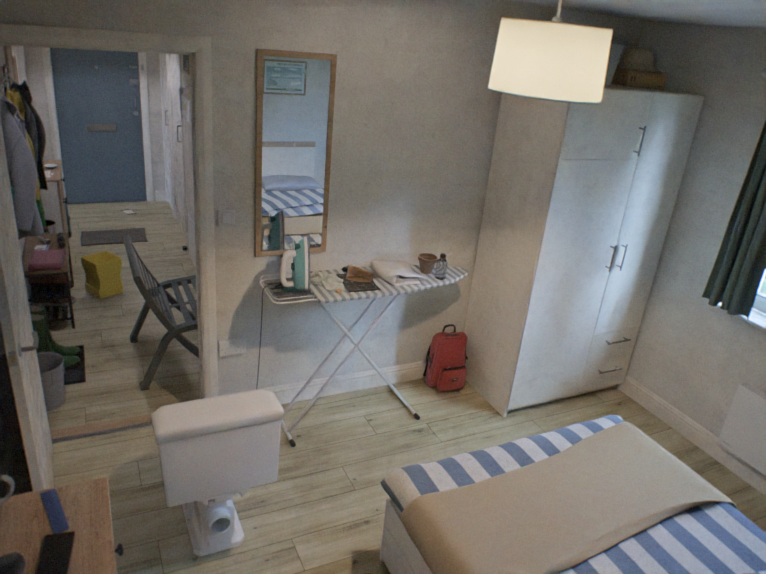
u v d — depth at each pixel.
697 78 3.474
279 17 2.824
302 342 3.610
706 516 2.367
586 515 2.308
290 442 3.348
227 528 2.578
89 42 2.519
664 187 3.579
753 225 3.103
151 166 7.012
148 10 2.577
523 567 2.050
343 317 3.668
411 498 2.338
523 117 3.350
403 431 3.573
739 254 3.184
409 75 3.228
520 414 3.848
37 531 1.552
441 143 3.482
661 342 3.896
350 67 3.070
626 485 2.489
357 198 3.387
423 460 3.350
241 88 2.878
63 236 4.527
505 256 3.625
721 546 2.222
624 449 2.714
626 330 3.970
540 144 3.248
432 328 4.016
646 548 2.186
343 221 3.406
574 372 3.903
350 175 3.312
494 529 2.200
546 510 2.314
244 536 2.739
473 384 4.080
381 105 3.227
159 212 6.821
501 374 3.779
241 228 3.159
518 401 3.771
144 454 3.169
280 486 3.057
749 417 3.290
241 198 3.095
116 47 2.580
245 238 3.191
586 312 3.718
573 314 3.671
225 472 2.329
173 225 6.467
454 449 3.463
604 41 1.674
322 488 3.073
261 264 3.291
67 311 4.299
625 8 2.888
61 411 3.422
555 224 3.308
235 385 3.525
